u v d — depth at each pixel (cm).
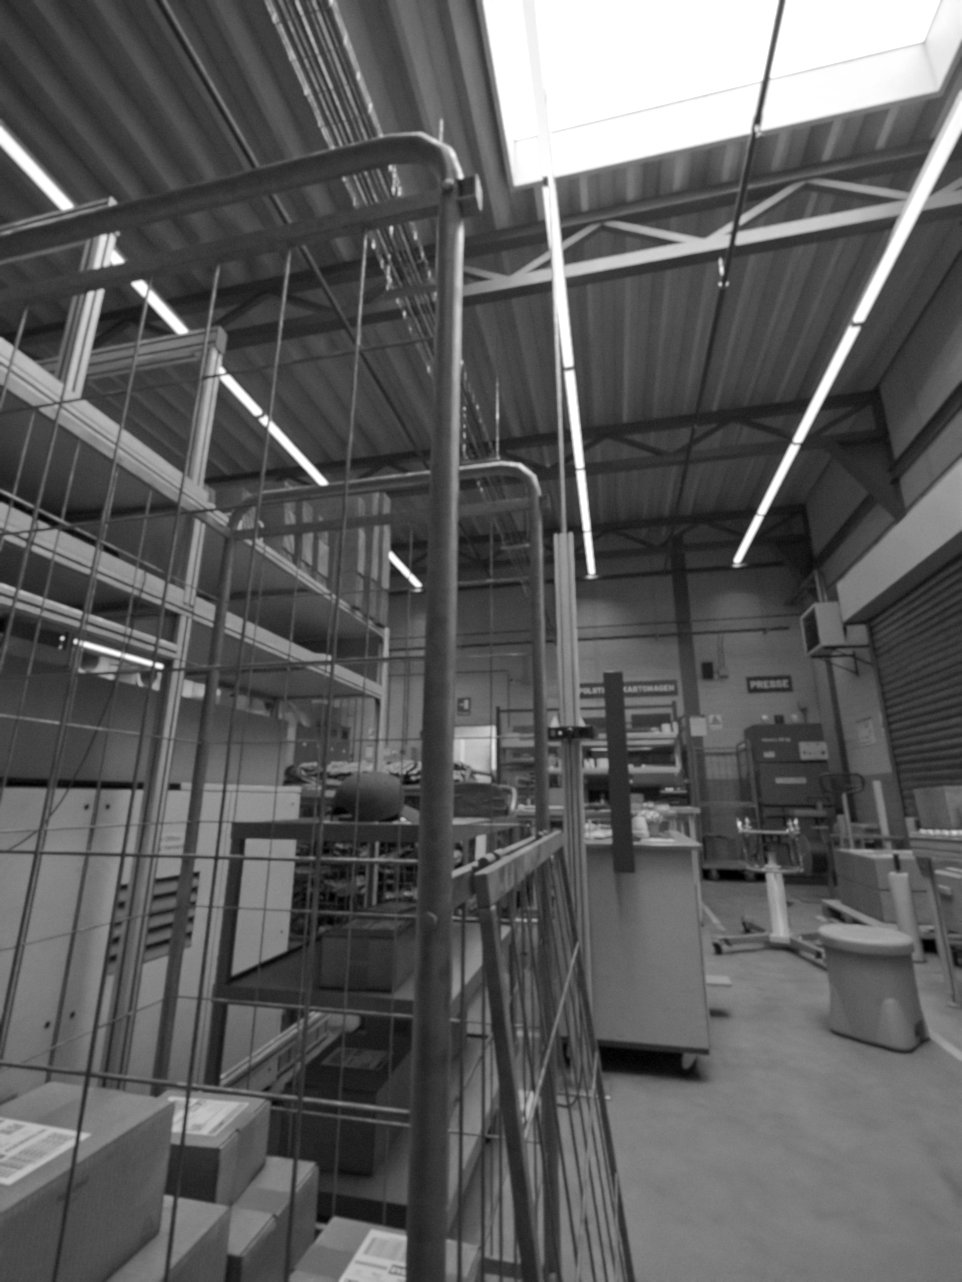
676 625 869.1
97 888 136.6
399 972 132.1
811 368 570.0
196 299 472.4
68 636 152.0
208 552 195.5
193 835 124.7
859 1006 239.4
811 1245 129.3
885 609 571.5
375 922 146.9
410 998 124.6
